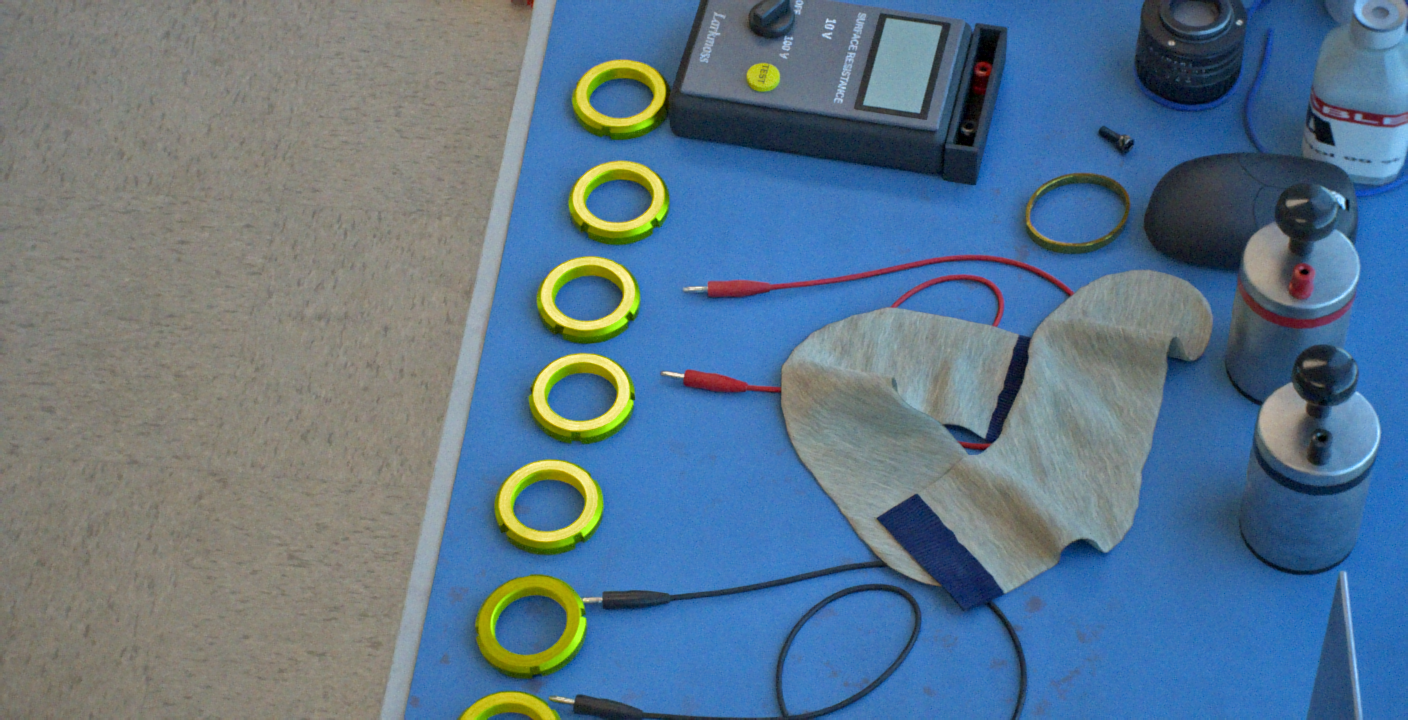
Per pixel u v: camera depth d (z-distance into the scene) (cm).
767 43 189.4
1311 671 165.2
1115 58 192.8
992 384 177.3
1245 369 174.7
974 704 164.7
